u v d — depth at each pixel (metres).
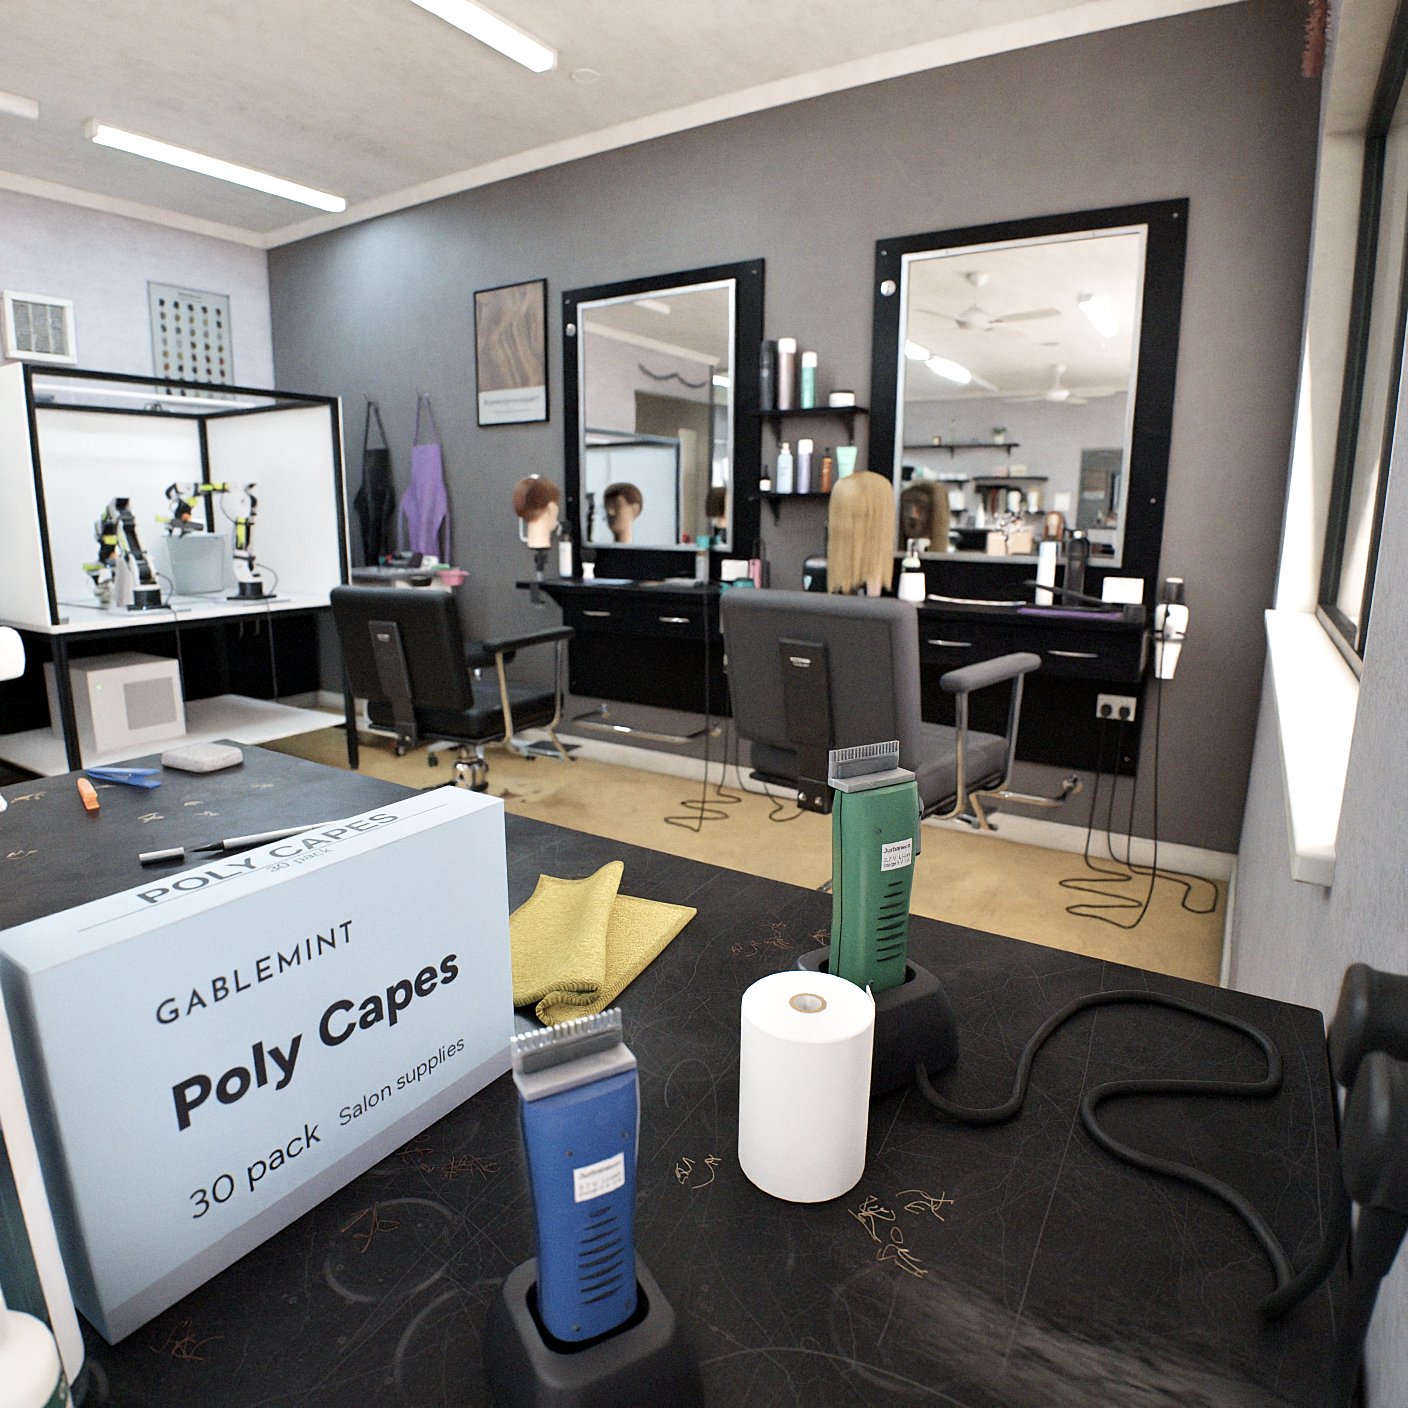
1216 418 2.593
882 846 0.442
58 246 3.990
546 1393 0.252
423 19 2.659
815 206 3.145
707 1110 0.432
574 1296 0.263
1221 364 2.560
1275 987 0.882
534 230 3.838
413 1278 0.329
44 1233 0.256
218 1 2.508
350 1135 0.375
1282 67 2.338
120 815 0.839
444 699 2.596
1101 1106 0.432
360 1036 0.374
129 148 3.408
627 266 3.614
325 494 3.795
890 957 0.459
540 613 4.194
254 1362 0.291
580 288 3.737
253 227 4.653
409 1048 0.399
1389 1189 0.201
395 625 2.552
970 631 2.785
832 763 0.451
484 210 3.972
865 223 3.060
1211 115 2.454
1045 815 3.076
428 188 4.085
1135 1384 0.285
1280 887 1.007
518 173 3.823
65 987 0.271
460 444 4.294
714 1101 0.439
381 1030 0.384
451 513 4.406
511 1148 0.403
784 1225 0.359
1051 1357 0.296
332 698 5.185
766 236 3.266
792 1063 0.358
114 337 4.263
